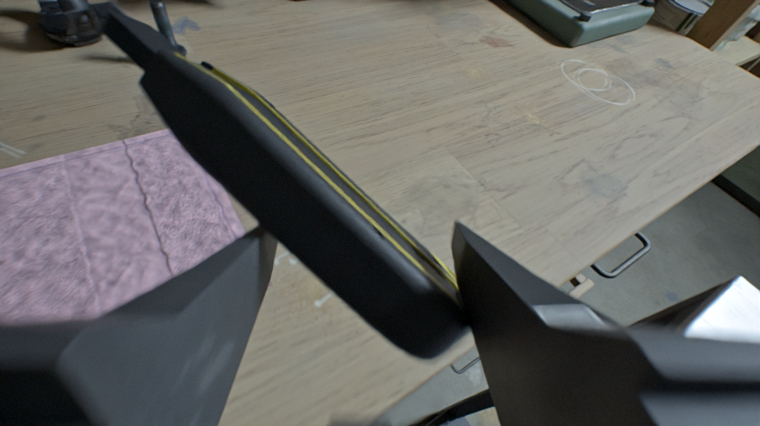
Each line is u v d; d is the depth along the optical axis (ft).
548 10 1.623
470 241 0.359
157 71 0.342
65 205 0.787
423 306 0.345
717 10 1.830
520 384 0.276
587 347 0.202
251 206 0.346
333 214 0.333
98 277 0.707
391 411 3.331
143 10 1.299
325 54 1.305
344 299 0.353
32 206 0.775
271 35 1.325
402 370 0.706
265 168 0.335
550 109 1.310
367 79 1.253
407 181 1.000
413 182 1.001
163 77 0.341
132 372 0.200
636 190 1.119
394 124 1.134
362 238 0.334
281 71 1.208
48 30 1.081
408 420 3.308
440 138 1.127
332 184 0.355
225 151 0.339
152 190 0.842
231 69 1.175
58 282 0.691
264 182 0.338
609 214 1.040
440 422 2.934
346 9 1.523
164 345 0.226
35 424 0.181
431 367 0.717
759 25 2.971
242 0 1.441
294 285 0.773
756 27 2.989
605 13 1.635
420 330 0.354
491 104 1.274
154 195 0.835
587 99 1.387
